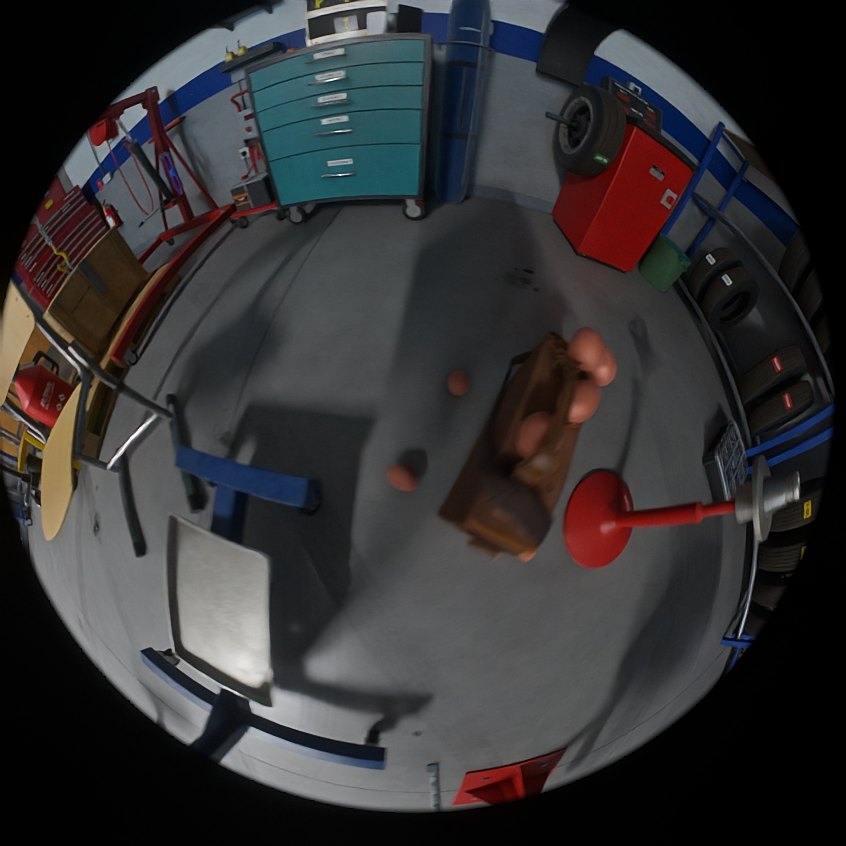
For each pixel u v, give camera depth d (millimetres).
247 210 1035
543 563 492
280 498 409
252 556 349
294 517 533
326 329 783
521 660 360
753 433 457
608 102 296
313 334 773
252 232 1143
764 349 470
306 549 500
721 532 417
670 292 1124
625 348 813
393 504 563
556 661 341
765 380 359
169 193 767
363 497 567
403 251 986
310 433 631
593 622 388
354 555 503
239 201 973
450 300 853
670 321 955
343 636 400
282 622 398
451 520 366
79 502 357
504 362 746
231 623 269
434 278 905
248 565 339
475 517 279
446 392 695
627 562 462
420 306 835
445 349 758
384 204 1232
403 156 767
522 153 986
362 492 572
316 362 727
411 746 194
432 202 1261
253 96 365
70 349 182
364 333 777
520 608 439
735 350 760
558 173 1043
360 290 866
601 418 672
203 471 413
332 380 701
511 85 566
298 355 737
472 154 962
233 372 705
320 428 638
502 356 756
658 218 666
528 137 870
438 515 523
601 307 911
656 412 686
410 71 384
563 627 397
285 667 326
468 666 364
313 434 630
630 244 889
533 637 393
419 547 519
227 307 842
